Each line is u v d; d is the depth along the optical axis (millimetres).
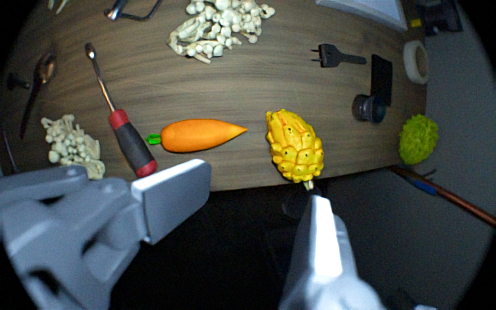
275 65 216
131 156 189
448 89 294
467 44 161
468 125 239
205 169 70
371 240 713
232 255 1473
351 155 287
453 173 307
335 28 209
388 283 522
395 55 241
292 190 1059
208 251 1407
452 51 230
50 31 112
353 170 299
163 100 204
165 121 213
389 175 630
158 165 229
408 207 509
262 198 1319
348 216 934
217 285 1615
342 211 999
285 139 198
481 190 188
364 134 279
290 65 219
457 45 201
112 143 205
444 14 115
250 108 229
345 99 250
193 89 207
